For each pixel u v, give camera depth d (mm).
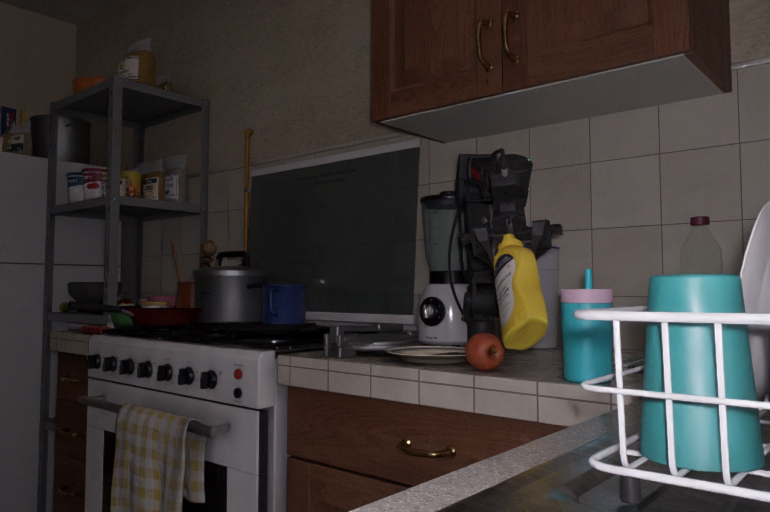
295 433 1319
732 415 408
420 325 1565
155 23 2892
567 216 1566
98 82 2537
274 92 2320
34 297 2594
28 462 2553
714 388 410
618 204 1485
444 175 1811
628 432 598
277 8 2331
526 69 1310
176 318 1771
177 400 1503
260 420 1333
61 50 3362
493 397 993
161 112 2745
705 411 410
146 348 1604
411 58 1511
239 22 2478
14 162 2557
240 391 1346
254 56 2406
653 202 1434
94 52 3276
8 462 2498
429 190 1843
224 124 2511
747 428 409
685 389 417
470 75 1399
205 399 1488
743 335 421
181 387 1495
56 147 2638
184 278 2643
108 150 2277
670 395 390
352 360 1228
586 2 1234
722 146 1348
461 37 1422
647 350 448
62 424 2022
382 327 1382
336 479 1237
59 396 2045
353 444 1213
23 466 2538
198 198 2604
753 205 1305
